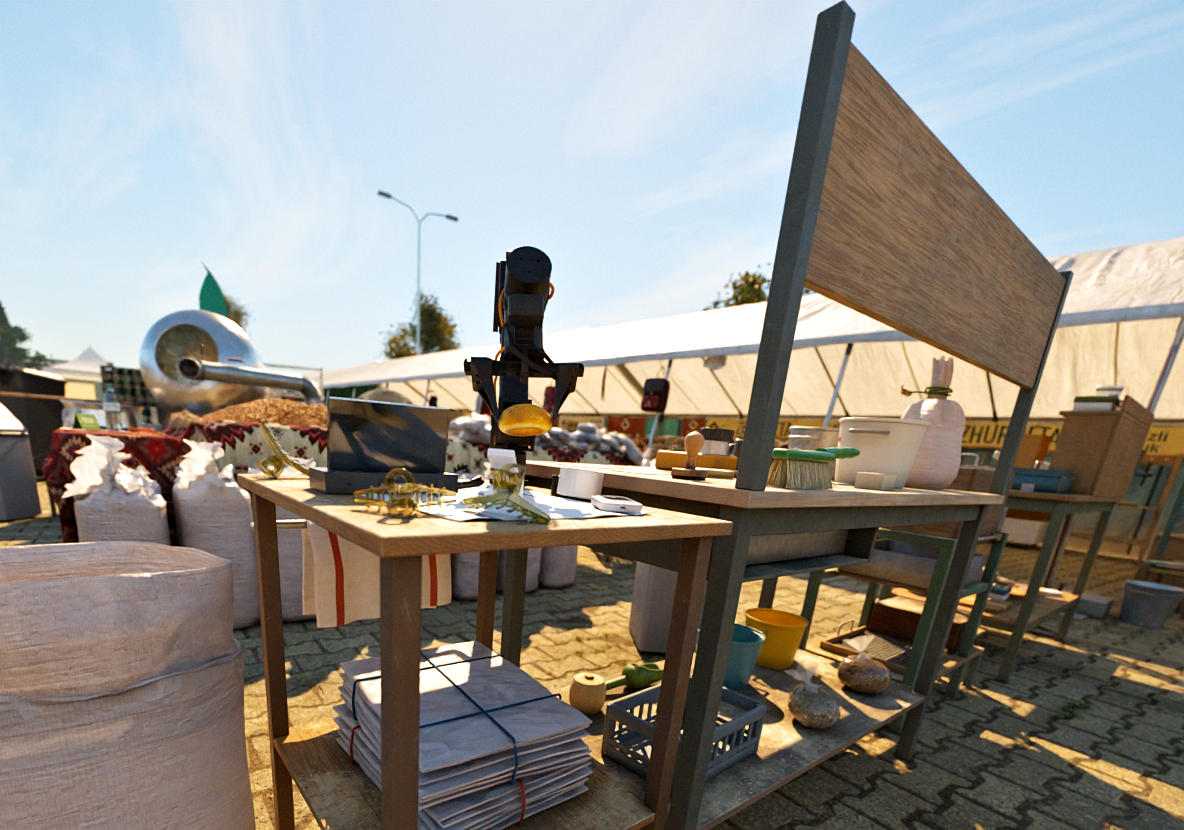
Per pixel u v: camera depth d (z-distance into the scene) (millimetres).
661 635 2348
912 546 2211
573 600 3137
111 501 1907
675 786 931
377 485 710
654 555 954
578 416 14192
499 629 2558
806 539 1067
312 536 973
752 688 1566
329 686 1864
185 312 4399
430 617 2650
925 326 922
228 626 760
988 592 2050
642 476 904
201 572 722
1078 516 7227
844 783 1528
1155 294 3633
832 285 727
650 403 6307
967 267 958
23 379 5907
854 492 926
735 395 10223
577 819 809
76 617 619
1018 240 1061
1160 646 3127
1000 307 1098
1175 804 1552
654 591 2293
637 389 11635
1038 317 1250
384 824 555
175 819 726
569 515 640
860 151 686
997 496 1419
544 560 3284
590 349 8111
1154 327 5590
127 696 661
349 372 17186
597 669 2193
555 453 3581
